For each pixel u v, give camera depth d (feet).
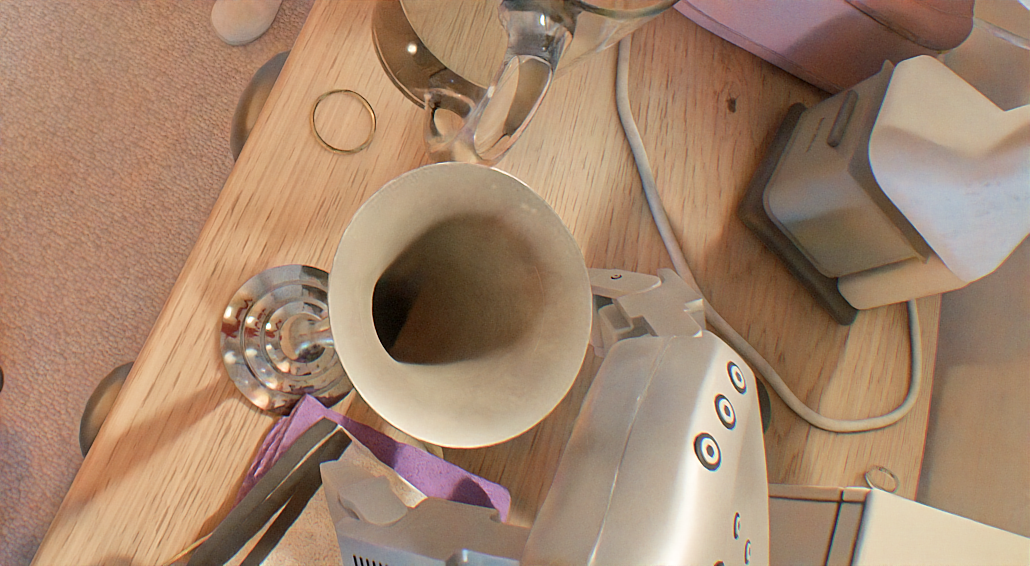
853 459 1.064
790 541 0.782
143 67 4.143
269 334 1.000
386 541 0.538
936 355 1.237
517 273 0.582
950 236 0.906
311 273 1.074
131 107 4.035
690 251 1.199
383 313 0.773
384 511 0.584
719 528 0.397
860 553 0.670
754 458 0.481
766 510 0.498
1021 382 1.002
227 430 0.975
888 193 0.961
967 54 1.523
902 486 1.048
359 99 1.219
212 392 0.996
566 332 0.540
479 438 0.490
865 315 1.194
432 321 0.679
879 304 1.095
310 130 1.189
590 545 0.403
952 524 0.688
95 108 3.998
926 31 1.159
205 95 4.134
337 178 1.162
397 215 0.567
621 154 1.259
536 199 0.578
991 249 0.877
